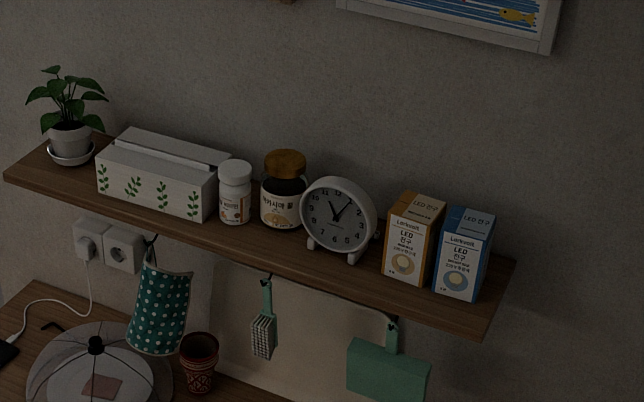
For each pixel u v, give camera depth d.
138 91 1.688
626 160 1.346
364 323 1.729
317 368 1.815
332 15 1.433
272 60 1.525
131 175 1.560
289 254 1.497
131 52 1.647
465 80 1.392
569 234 1.451
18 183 1.648
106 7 1.619
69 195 1.606
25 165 1.672
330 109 1.525
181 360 1.794
